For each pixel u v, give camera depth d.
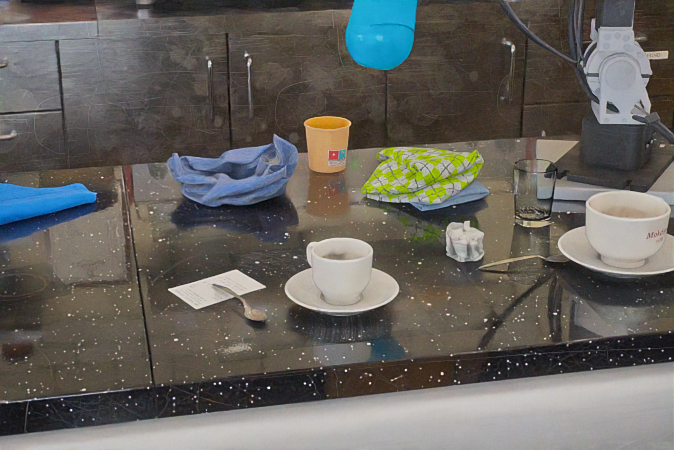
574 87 2.843
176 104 2.650
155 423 1.050
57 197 1.431
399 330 1.132
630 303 1.188
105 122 2.631
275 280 1.242
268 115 2.705
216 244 1.334
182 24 2.568
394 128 2.783
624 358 1.130
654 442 1.186
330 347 1.100
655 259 1.272
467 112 2.808
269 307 1.181
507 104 2.791
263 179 1.422
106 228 1.381
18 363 1.073
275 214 1.422
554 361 1.114
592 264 1.258
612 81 1.460
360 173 1.562
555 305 1.184
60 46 2.550
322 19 2.630
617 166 1.498
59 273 1.260
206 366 1.066
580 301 1.192
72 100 2.598
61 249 1.322
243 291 1.214
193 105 2.660
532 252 1.311
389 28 1.323
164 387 1.037
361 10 1.333
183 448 1.041
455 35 2.731
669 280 1.240
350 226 1.385
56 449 1.023
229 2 2.714
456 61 2.755
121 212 1.429
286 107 2.708
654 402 1.130
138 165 1.595
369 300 1.177
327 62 2.689
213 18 2.577
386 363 1.076
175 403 1.045
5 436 1.029
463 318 1.156
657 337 1.129
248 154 1.532
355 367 1.071
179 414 1.050
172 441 1.040
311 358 1.080
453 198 1.449
